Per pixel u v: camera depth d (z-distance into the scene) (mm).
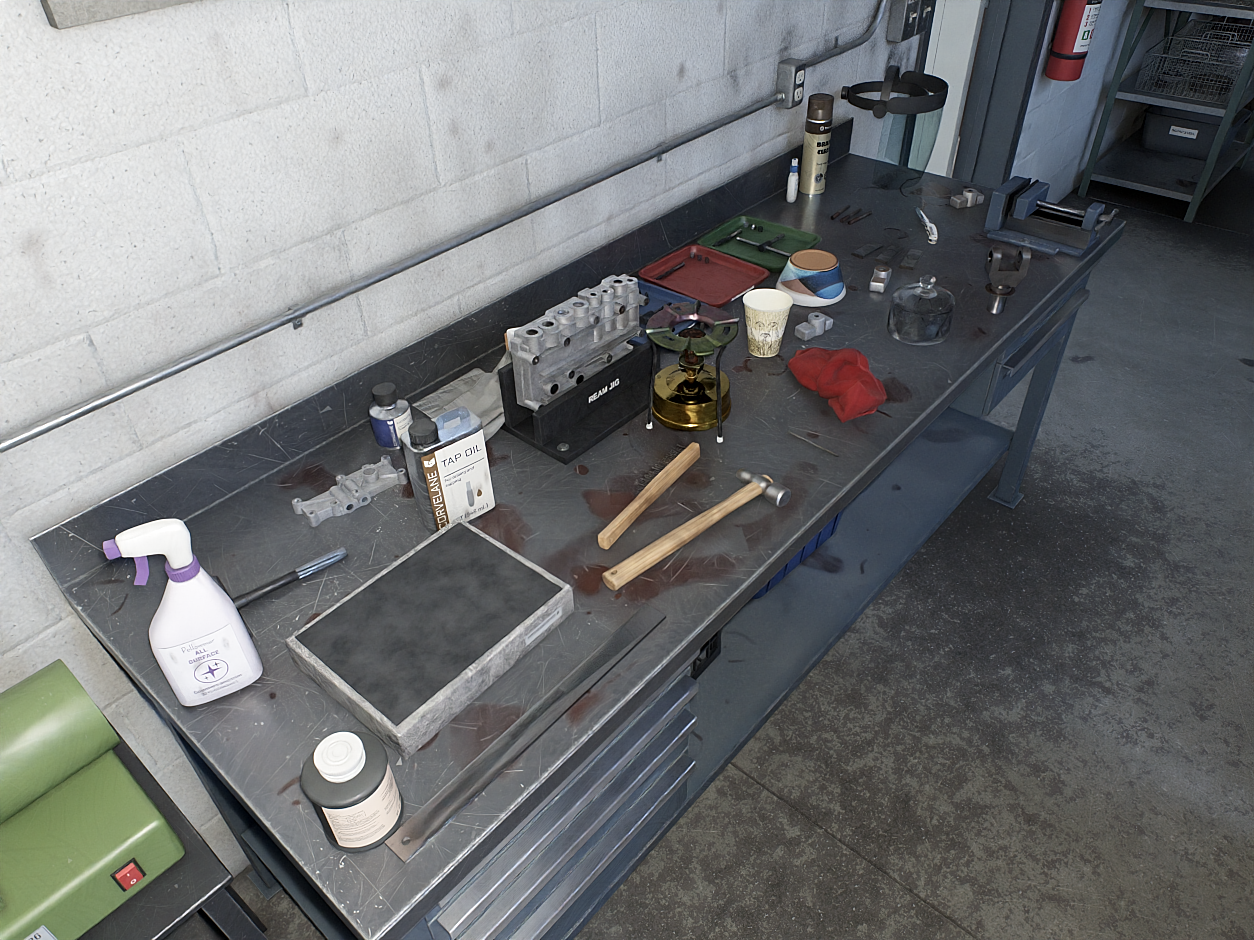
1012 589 2414
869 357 1709
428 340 1636
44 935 954
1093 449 2865
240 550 1351
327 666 1111
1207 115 4512
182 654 1070
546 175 1713
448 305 1661
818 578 2168
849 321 1816
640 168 1912
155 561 1338
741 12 1952
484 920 1135
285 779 1047
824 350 1695
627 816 1366
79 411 1212
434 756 1065
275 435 1470
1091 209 1969
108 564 1336
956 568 2480
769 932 1744
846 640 2297
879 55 2475
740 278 1965
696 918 1769
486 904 1082
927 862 1842
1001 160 3568
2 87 1020
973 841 1873
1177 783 1960
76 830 1006
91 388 1232
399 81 1396
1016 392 3122
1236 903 1758
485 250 1674
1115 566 2467
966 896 1786
